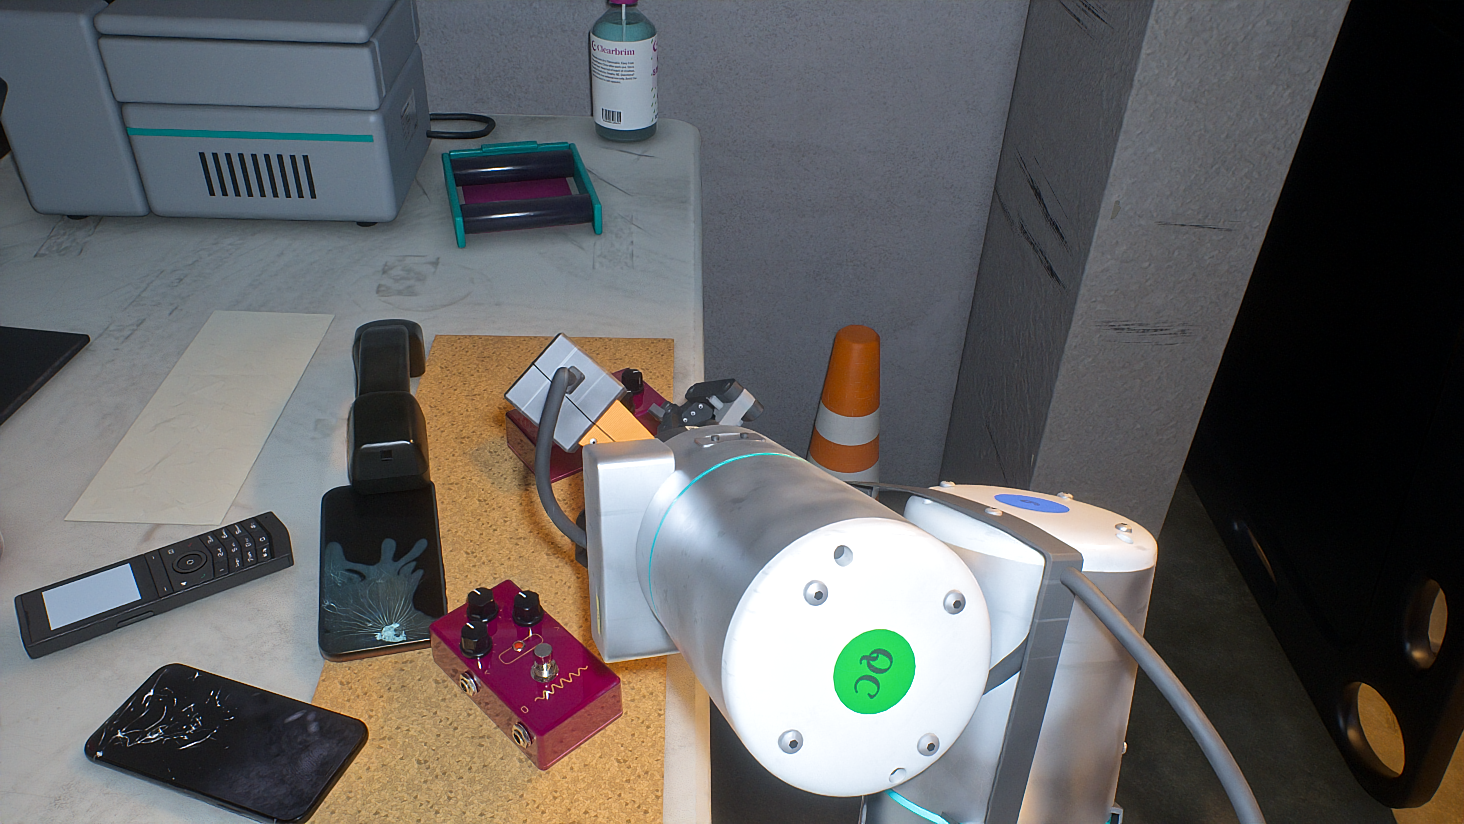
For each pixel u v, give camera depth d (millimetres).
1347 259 1437
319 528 795
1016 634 422
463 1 1478
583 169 1199
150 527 790
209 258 1089
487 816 613
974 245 1708
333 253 1106
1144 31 1127
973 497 464
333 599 722
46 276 1051
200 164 1098
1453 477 1244
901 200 1661
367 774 631
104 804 617
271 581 753
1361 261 1404
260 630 718
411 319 1016
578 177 1213
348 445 869
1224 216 1243
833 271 1728
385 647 693
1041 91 1445
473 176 1206
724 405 648
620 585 504
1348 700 1576
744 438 522
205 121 1073
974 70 1550
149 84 1051
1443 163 1224
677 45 1519
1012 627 422
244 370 941
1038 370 1439
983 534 425
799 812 1473
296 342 977
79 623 694
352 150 1093
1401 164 1301
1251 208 1238
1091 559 418
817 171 1631
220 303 1025
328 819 608
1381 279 1364
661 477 501
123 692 677
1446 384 1240
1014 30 1519
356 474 785
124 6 1037
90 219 1141
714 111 1574
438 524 783
